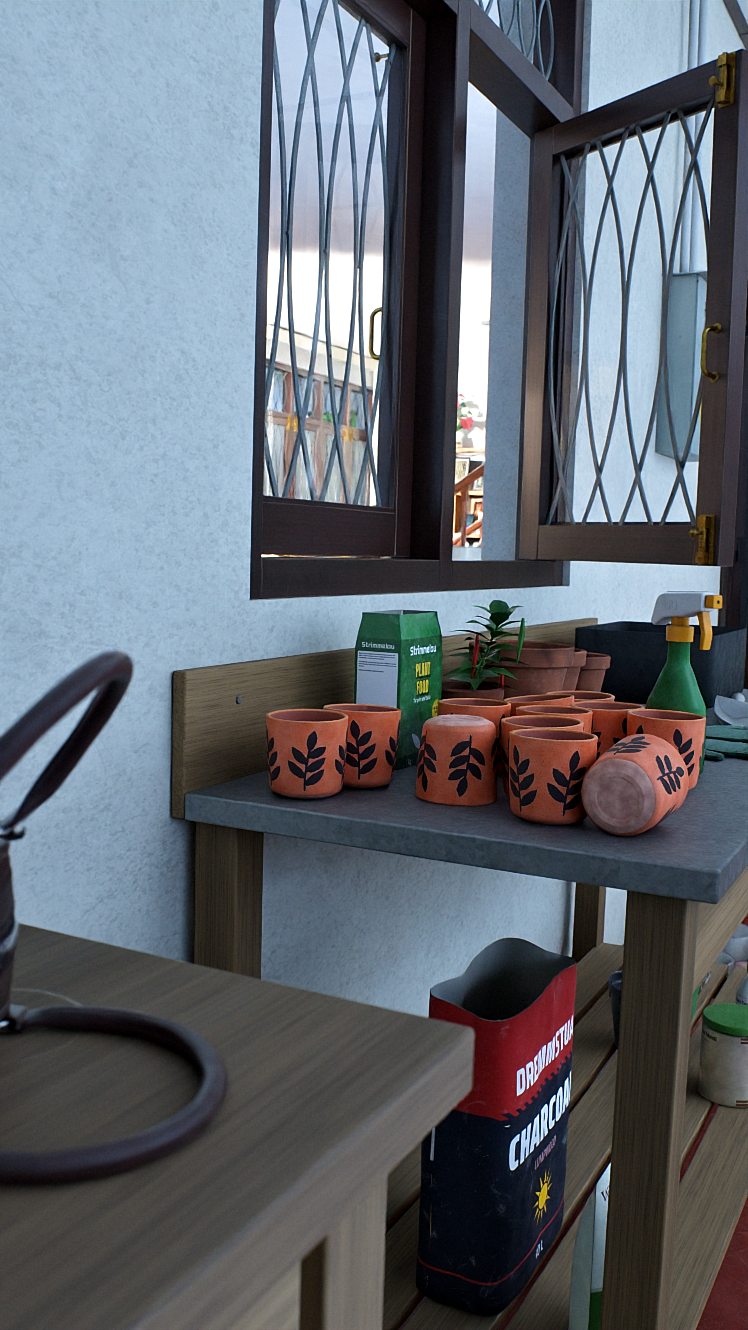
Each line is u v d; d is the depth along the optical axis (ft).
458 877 6.607
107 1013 1.601
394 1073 1.511
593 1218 3.783
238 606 4.464
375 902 5.690
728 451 6.384
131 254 3.769
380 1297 1.684
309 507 5.309
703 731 4.338
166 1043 1.555
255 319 4.425
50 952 1.917
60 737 3.641
